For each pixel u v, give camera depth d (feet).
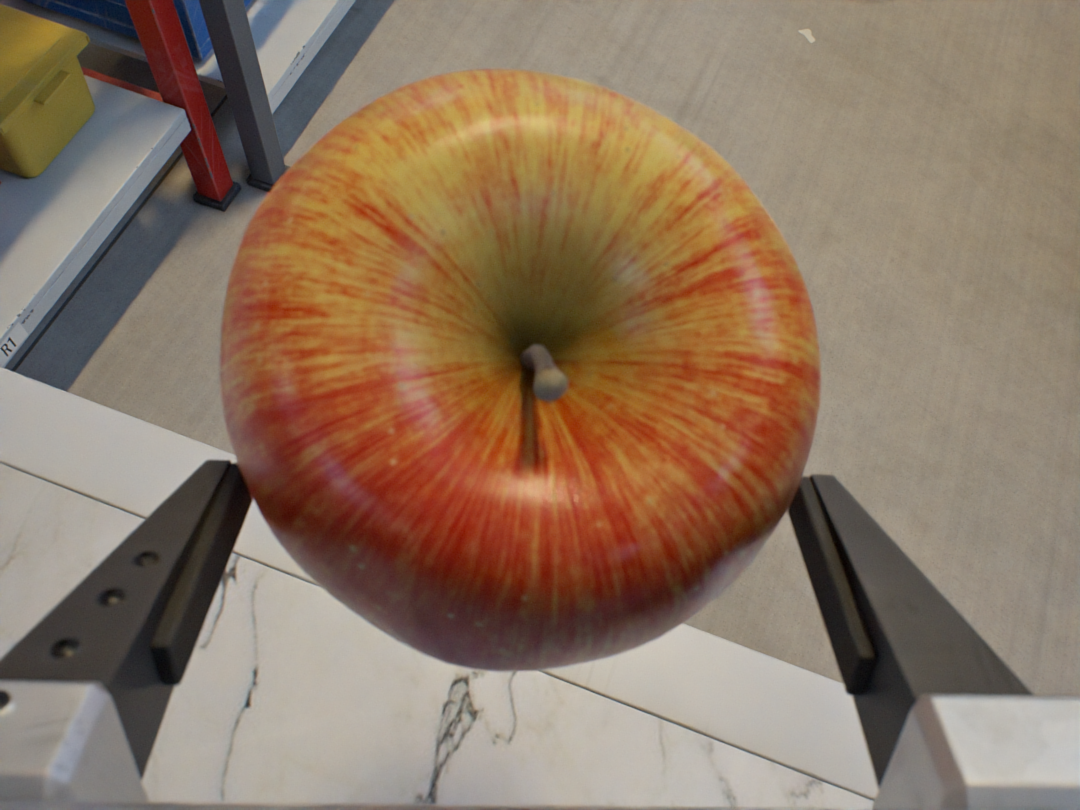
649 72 4.845
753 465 0.315
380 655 0.911
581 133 0.321
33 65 3.267
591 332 0.344
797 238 4.398
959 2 5.326
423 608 0.315
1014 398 4.071
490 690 0.904
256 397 0.310
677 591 0.320
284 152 4.387
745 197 0.342
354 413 0.297
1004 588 3.645
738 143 4.658
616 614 0.315
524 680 0.911
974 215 4.561
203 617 0.354
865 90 4.916
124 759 0.294
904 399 4.022
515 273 0.332
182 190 4.231
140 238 4.088
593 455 0.315
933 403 4.024
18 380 1.029
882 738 0.323
